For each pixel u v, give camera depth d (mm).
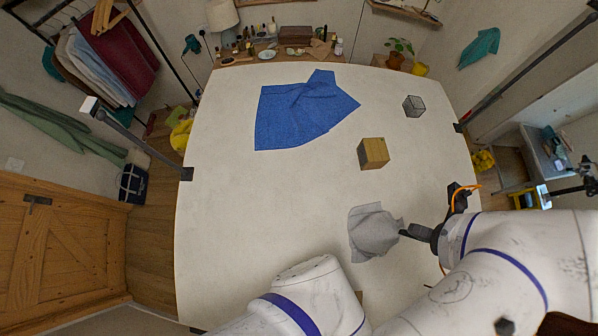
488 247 106
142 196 1449
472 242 145
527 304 52
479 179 1595
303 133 697
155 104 1668
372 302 502
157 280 1238
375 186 637
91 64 536
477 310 68
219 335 171
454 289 95
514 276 68
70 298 567
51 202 588
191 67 1328
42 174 514
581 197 834
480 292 77
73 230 744
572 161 943
